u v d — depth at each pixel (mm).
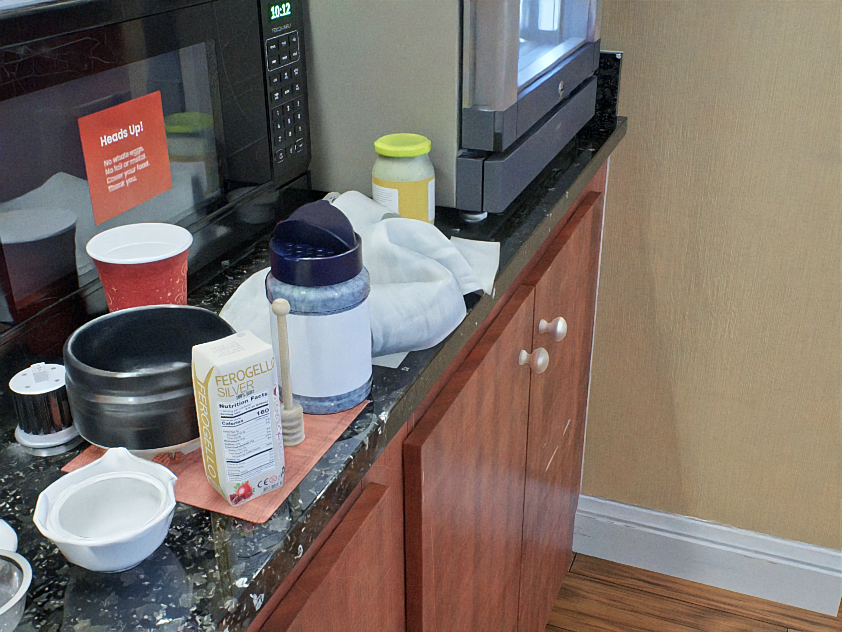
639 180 1545
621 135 1477
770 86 1410
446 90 1000
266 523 589
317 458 650
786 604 1758
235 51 907
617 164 1548
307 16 1025
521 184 1098
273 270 666
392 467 813
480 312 895
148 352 707
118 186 778
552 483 1445
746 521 1736
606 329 1680
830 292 1504
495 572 1172
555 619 1728
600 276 1642
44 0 696
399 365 771
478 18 977
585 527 1860
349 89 1043
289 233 668
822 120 1402
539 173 1238
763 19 1376
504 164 1019
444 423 871
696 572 1805
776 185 1466
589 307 1503
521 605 1369
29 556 563
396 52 1004
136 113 785
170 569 551
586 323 1500
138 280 706
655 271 1600
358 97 1043
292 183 1053
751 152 1460
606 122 1473
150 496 583
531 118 1093
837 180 1429
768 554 1733
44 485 626
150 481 572
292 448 662
